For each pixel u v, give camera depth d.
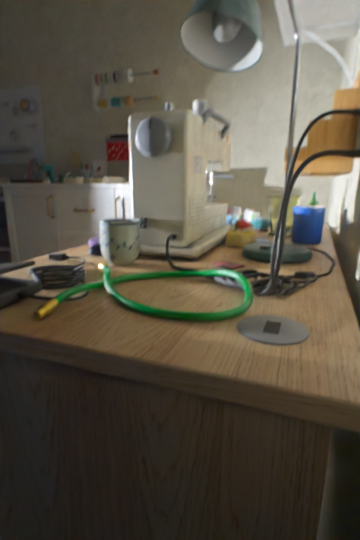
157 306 0.435
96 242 0.791
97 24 2.322
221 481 0.318
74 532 0.420
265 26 1.972
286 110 2.039
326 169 0.833
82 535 0.416
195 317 0.383
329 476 0.655
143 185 0.671
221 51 0.568
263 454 0.294
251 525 0.318
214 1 0.457
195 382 0.289
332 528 0.552
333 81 1.919
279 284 0.476
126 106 2.306
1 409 0.412
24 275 0.578
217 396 0.285
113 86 2.389
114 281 0.523
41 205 2.166
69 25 2.395
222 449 0.309
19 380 0.386
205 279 0.557
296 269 0.624
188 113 0.615
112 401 0.343
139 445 0.344
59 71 2.510
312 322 0.386
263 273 0.530
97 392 0.347
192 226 0.693
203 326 0.374
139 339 0.343
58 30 2.433
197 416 0.309
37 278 0.538
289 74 1.988
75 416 0.368
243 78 2.080
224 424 0.301
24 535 0.463
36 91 2.594
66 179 2.092
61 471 0.400
